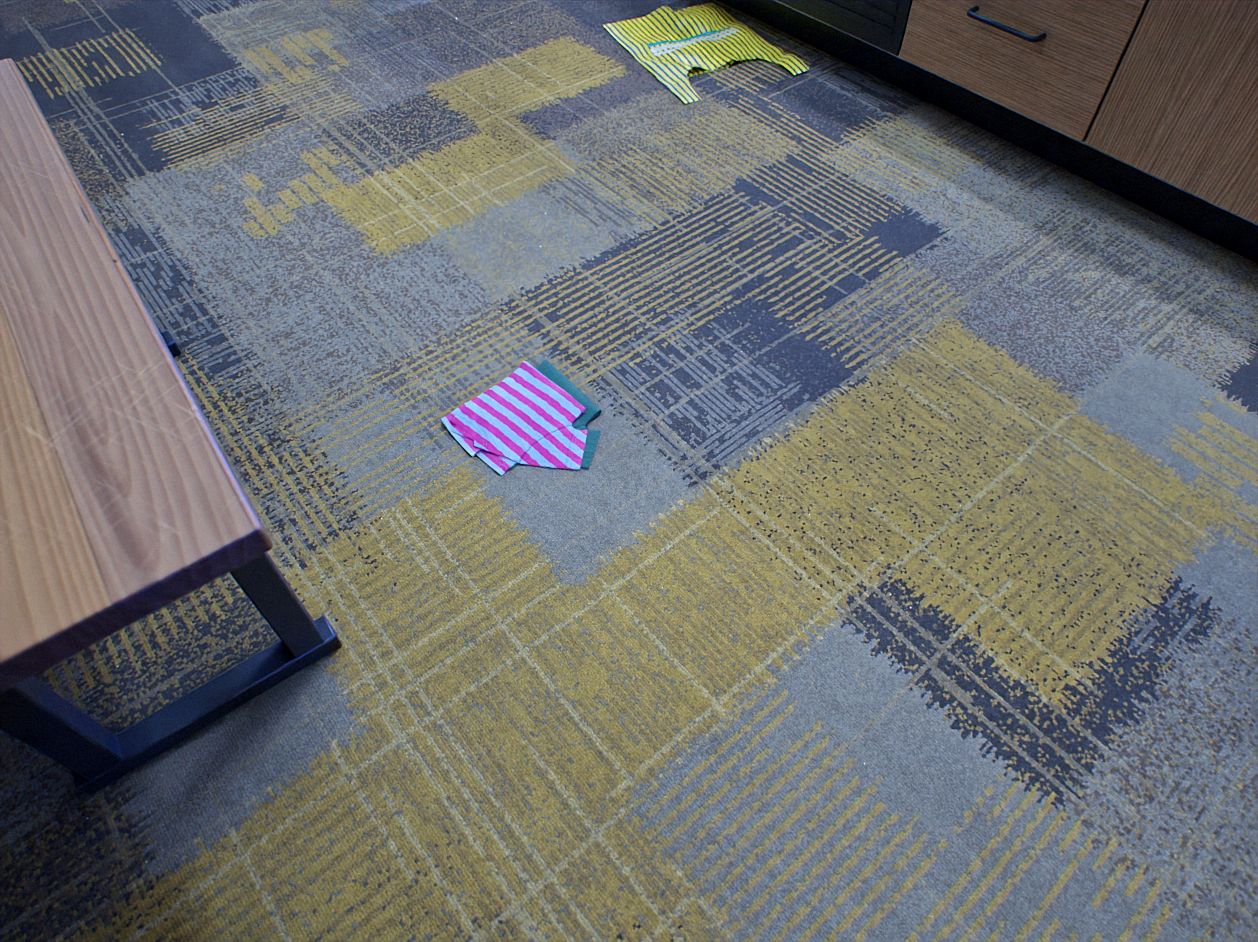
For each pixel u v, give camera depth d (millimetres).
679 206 1686
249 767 962
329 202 1689
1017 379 1379
